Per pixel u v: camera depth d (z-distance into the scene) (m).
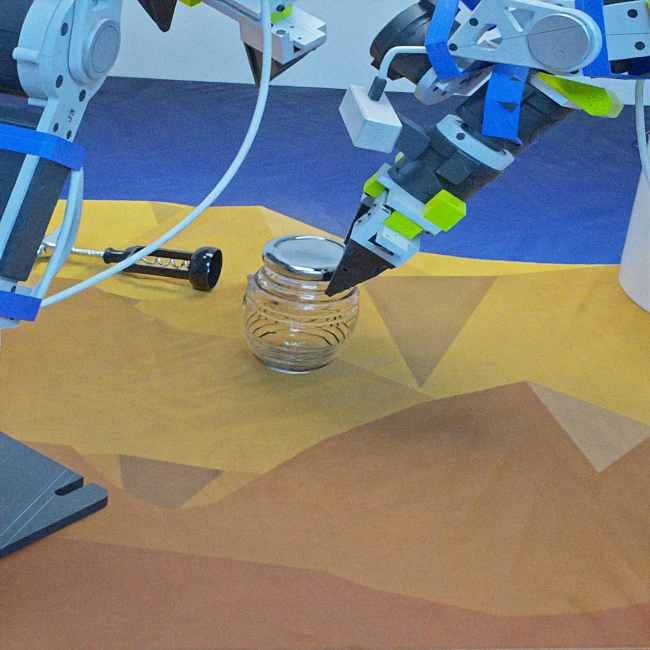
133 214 1.301
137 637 0.807
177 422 1.006
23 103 1.516
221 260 1.195
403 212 0.954
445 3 0.964
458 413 1.055
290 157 1.460
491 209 1.396
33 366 1.052
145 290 1.174
